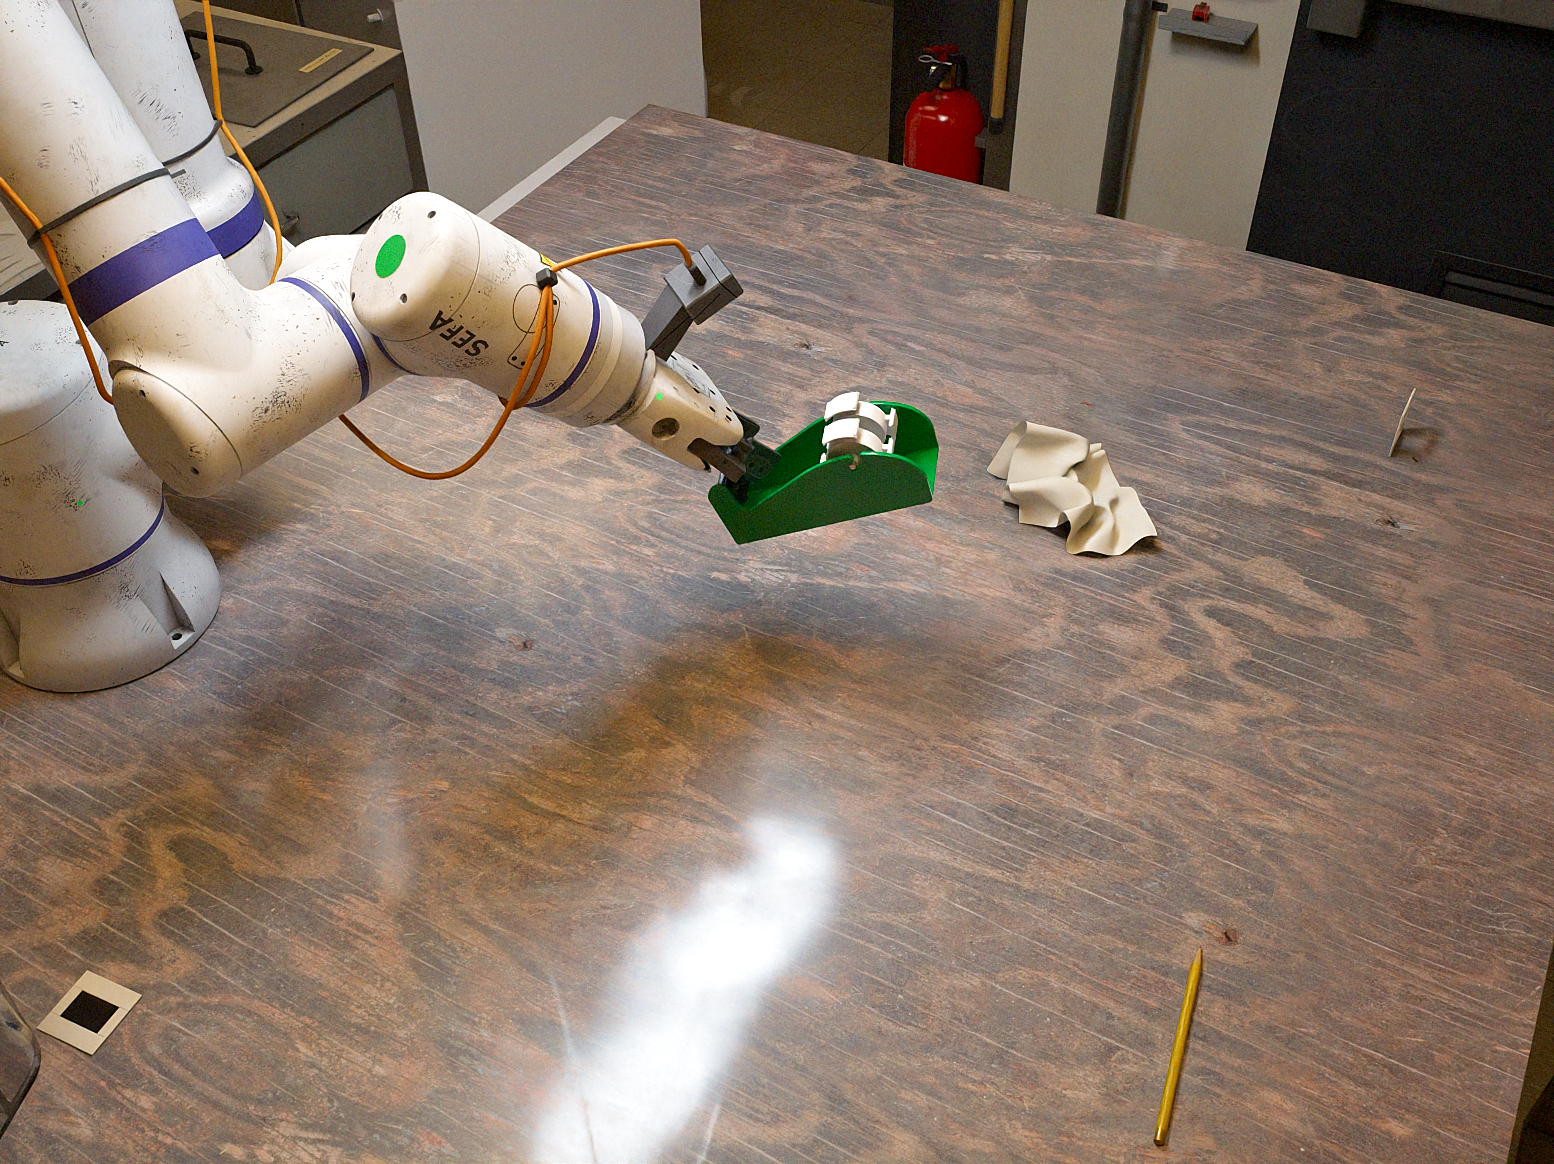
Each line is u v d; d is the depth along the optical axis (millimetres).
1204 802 1179
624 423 1104
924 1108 997
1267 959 1075
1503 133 2189
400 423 1554
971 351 1632
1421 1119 985
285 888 1133
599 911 1114
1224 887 1121
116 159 941
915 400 1569
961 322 1673
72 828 1178
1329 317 1669
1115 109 2511
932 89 2646
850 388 1586
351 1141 986
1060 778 1199
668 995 1062
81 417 1160
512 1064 1025
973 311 1689
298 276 1042
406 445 1527
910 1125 988
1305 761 1208
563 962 1083
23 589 1228
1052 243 1793
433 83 2661
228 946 1097
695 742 1233
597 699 1269
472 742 1236
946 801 1184
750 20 4474
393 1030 1045
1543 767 1199
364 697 1275
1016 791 1190
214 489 995
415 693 1277
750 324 1677
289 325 1008
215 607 1347
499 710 1262
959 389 1582
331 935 1102
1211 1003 1050
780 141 1992
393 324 952
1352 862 1135
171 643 1298
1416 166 2279
